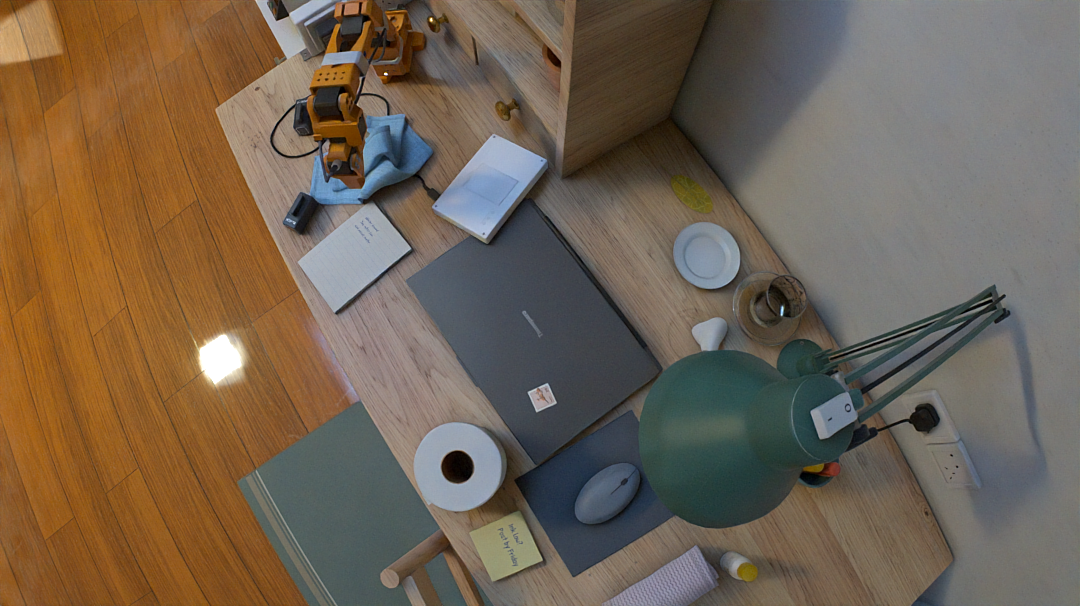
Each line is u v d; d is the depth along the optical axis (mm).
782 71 597
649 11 562
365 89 907
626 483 754
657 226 859
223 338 1584
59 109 1773
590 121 742
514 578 762
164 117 1740
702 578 707
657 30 611
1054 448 460
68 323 1591
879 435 798
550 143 824
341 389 1558
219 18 1828
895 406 762
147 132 1730
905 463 789
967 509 677
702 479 333
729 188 876
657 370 798
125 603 1412
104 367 1563
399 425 802
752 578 681
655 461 356
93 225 1661
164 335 1585
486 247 831
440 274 823
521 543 760
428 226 858
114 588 1420
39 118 1768
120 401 1542
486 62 851
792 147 672
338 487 1502
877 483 784
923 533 766
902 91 449
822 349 824
